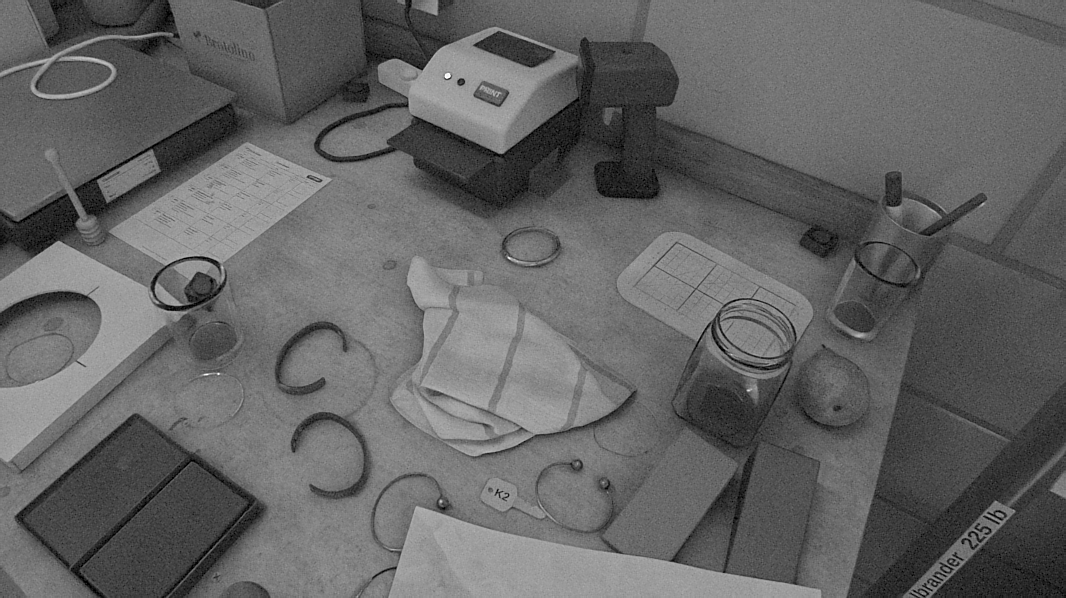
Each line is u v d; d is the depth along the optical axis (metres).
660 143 0.786
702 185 0.782
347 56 0.870
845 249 0.715
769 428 0.542
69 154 0.659
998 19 0.542
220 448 0.497
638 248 0.693
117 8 0.966
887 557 1.022
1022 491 0.556
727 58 0.701
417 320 0.602
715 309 0.633
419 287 0.594
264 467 0.489
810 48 0.646
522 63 0.686
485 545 0.457
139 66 0.796
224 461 0.490
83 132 0.688
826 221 0.724
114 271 0.596
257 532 0.453
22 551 0.429
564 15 0.779
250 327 0.584
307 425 0.515
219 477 0.472
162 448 0.490
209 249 0.651
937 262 0.701
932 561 0.639
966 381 0.764
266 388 0.539
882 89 0.630
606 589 0.440
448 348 0.557
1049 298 0.652
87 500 0.456
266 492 0.475
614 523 0.465
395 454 0.504
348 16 0.840
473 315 0.583
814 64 0.653
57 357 0.546
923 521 0.935
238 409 0.523
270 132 0.805
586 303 0.631
